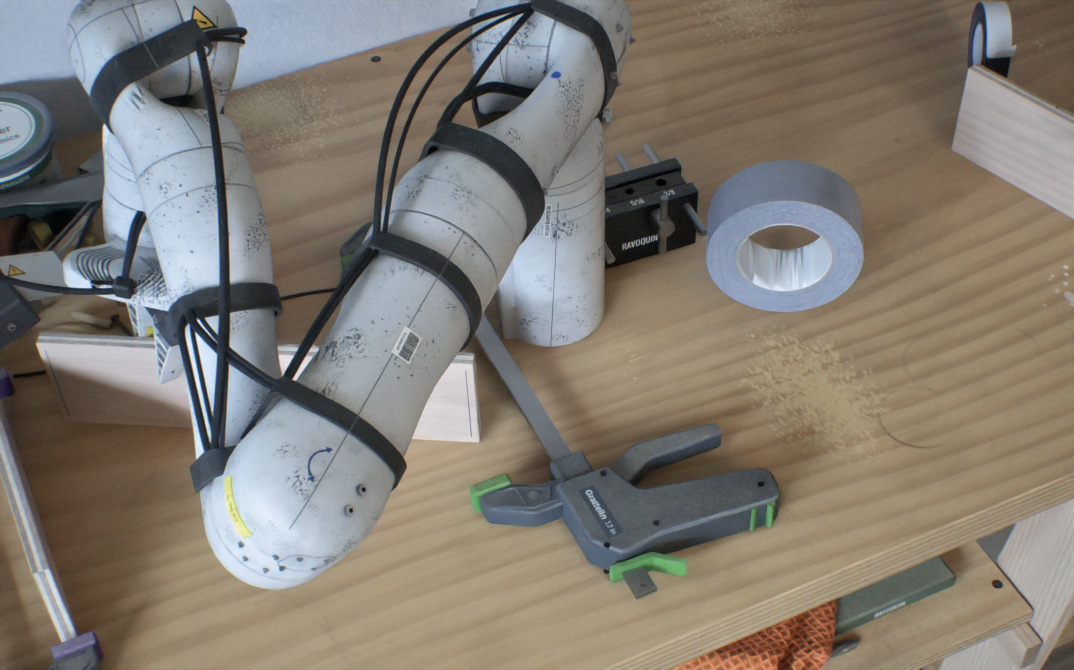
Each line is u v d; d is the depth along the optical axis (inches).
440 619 47.69
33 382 54.44
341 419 37.44
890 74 64.09
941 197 59.24
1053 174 57.84
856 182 59.92
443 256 40.58
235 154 40.35
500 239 42.08
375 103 63.82
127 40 40.31
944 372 53.57
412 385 39.03
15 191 57.15
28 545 45.32
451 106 44.14
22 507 46.22
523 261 52.16
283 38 64.21
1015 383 53.17
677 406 52.91
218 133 39.02
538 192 43.34
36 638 47.71
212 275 39.29
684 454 50.85
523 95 46.67
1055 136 56.86
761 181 52.81
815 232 52.77
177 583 48.83
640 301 56.15
